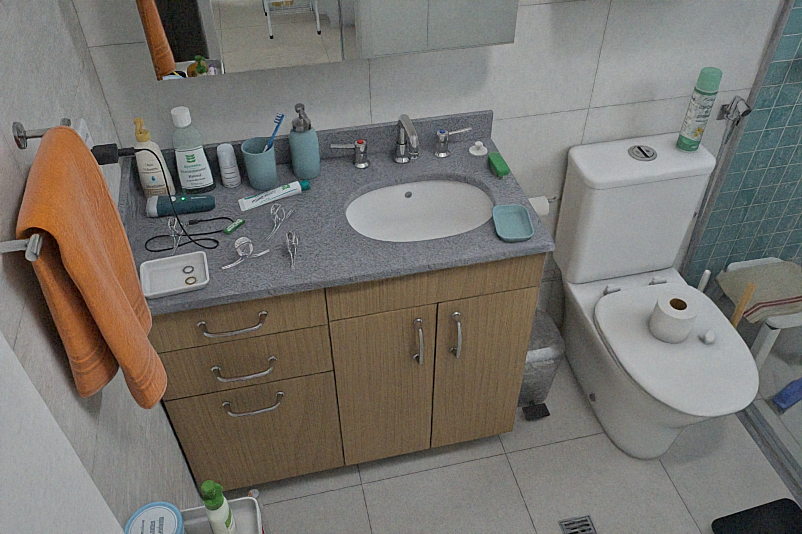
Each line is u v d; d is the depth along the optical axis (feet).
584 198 6.000
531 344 6.695
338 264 4.691
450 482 6.567
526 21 5.295
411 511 6.348
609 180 5.804
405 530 6.212
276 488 6.518
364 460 6.332
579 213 6.148
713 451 6.822
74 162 2.982
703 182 6.105
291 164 5.584
